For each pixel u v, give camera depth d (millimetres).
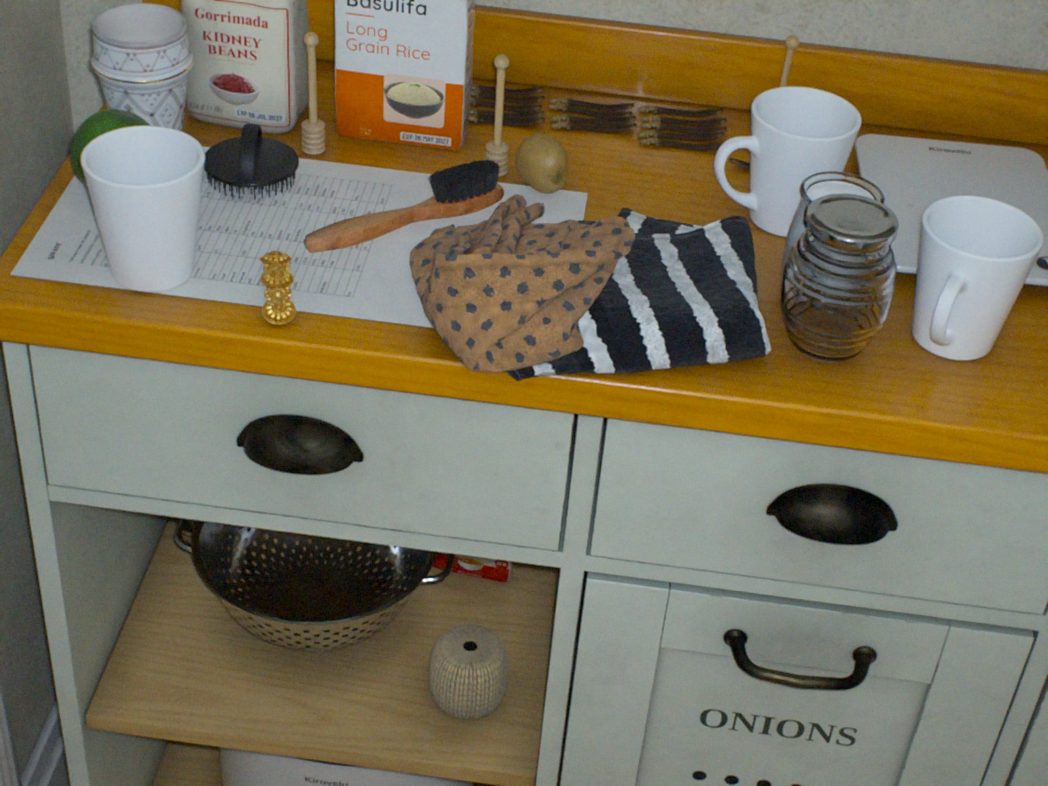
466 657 1597
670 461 1307
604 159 1470
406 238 1346
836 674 1442
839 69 1523
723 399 1214
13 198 1537
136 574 1726
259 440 1323
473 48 1552
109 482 1391
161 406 1334
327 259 1314
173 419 1340
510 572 1777
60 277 1269
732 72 1537
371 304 1270
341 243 1324
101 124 1303
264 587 1723
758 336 1223
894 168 1457
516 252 1254
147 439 1357
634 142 1498
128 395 1330
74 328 1243
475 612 1746
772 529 1338
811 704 1468
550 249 1237
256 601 1706
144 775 1867
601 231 1256
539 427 1302
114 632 1672
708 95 1554
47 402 1345
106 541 1603
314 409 1317
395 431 1321
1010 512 1299
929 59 1514
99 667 1634
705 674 1461
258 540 1750
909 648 1402
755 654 1427
